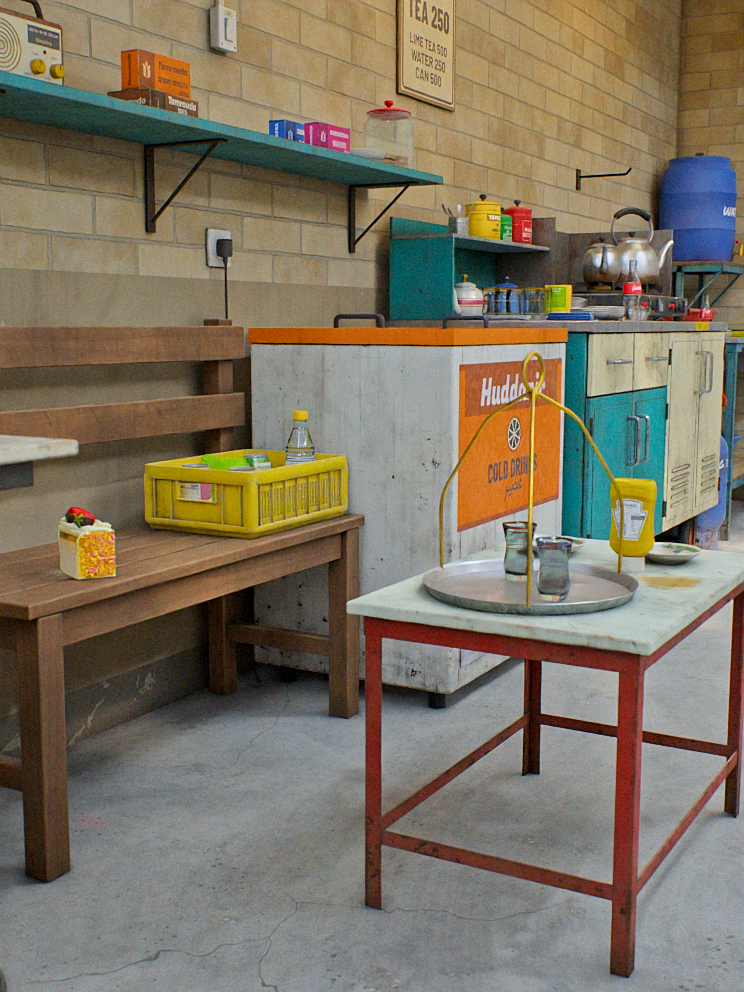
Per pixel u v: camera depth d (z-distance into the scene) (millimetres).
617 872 1567
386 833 1741
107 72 2402
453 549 2580
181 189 2625
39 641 1790
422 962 1616
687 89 5767
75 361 2250
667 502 3803
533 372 2900
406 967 1603
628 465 3406
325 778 2269
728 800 2114
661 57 5518
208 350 2597
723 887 1834
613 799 2173
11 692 2292
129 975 1582
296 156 2674
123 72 2277
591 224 4870
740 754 2086
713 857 1937
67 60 2305
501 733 2167
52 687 1818
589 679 2907
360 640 2710
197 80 2647
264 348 2746
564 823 2068
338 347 2648
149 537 2326
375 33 3293
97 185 2399
